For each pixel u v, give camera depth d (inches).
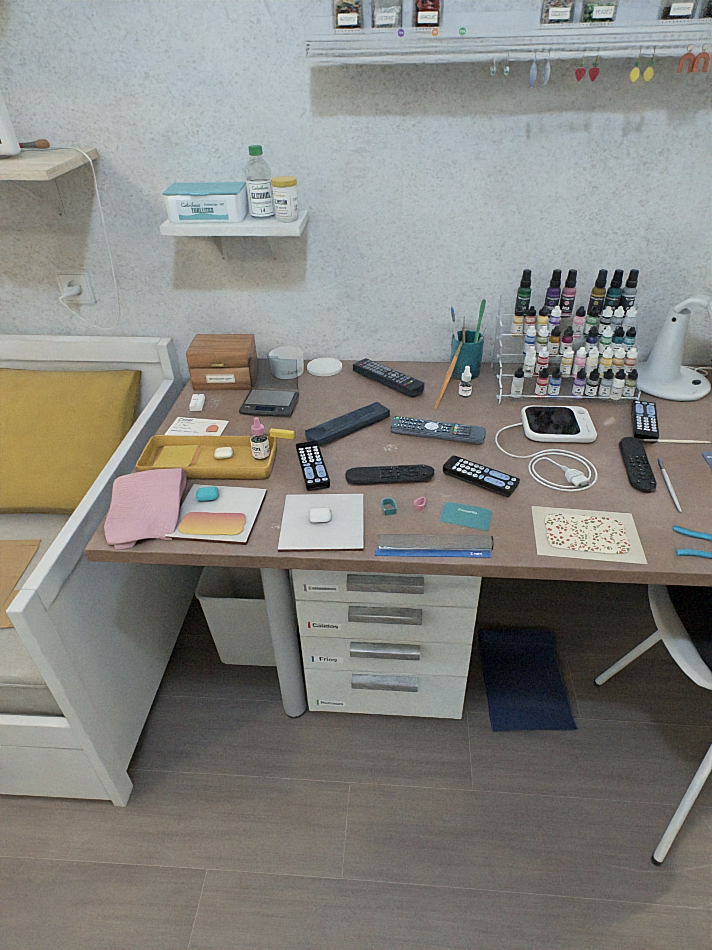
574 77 48.88
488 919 49.52
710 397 57.25
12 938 49.26
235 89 51.01
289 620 54.35
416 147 52.62
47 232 59.39
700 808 56.01
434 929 49.05
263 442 49.21
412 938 48.62
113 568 53.27
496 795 57.11
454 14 46.96
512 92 49.76
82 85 51.69
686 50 44.25
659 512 44.53
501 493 46.12
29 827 55.77
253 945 48.46
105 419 62.97
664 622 49.63
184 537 42.89
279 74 50.15
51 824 55.92
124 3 48.13
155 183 55.93
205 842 54.40
